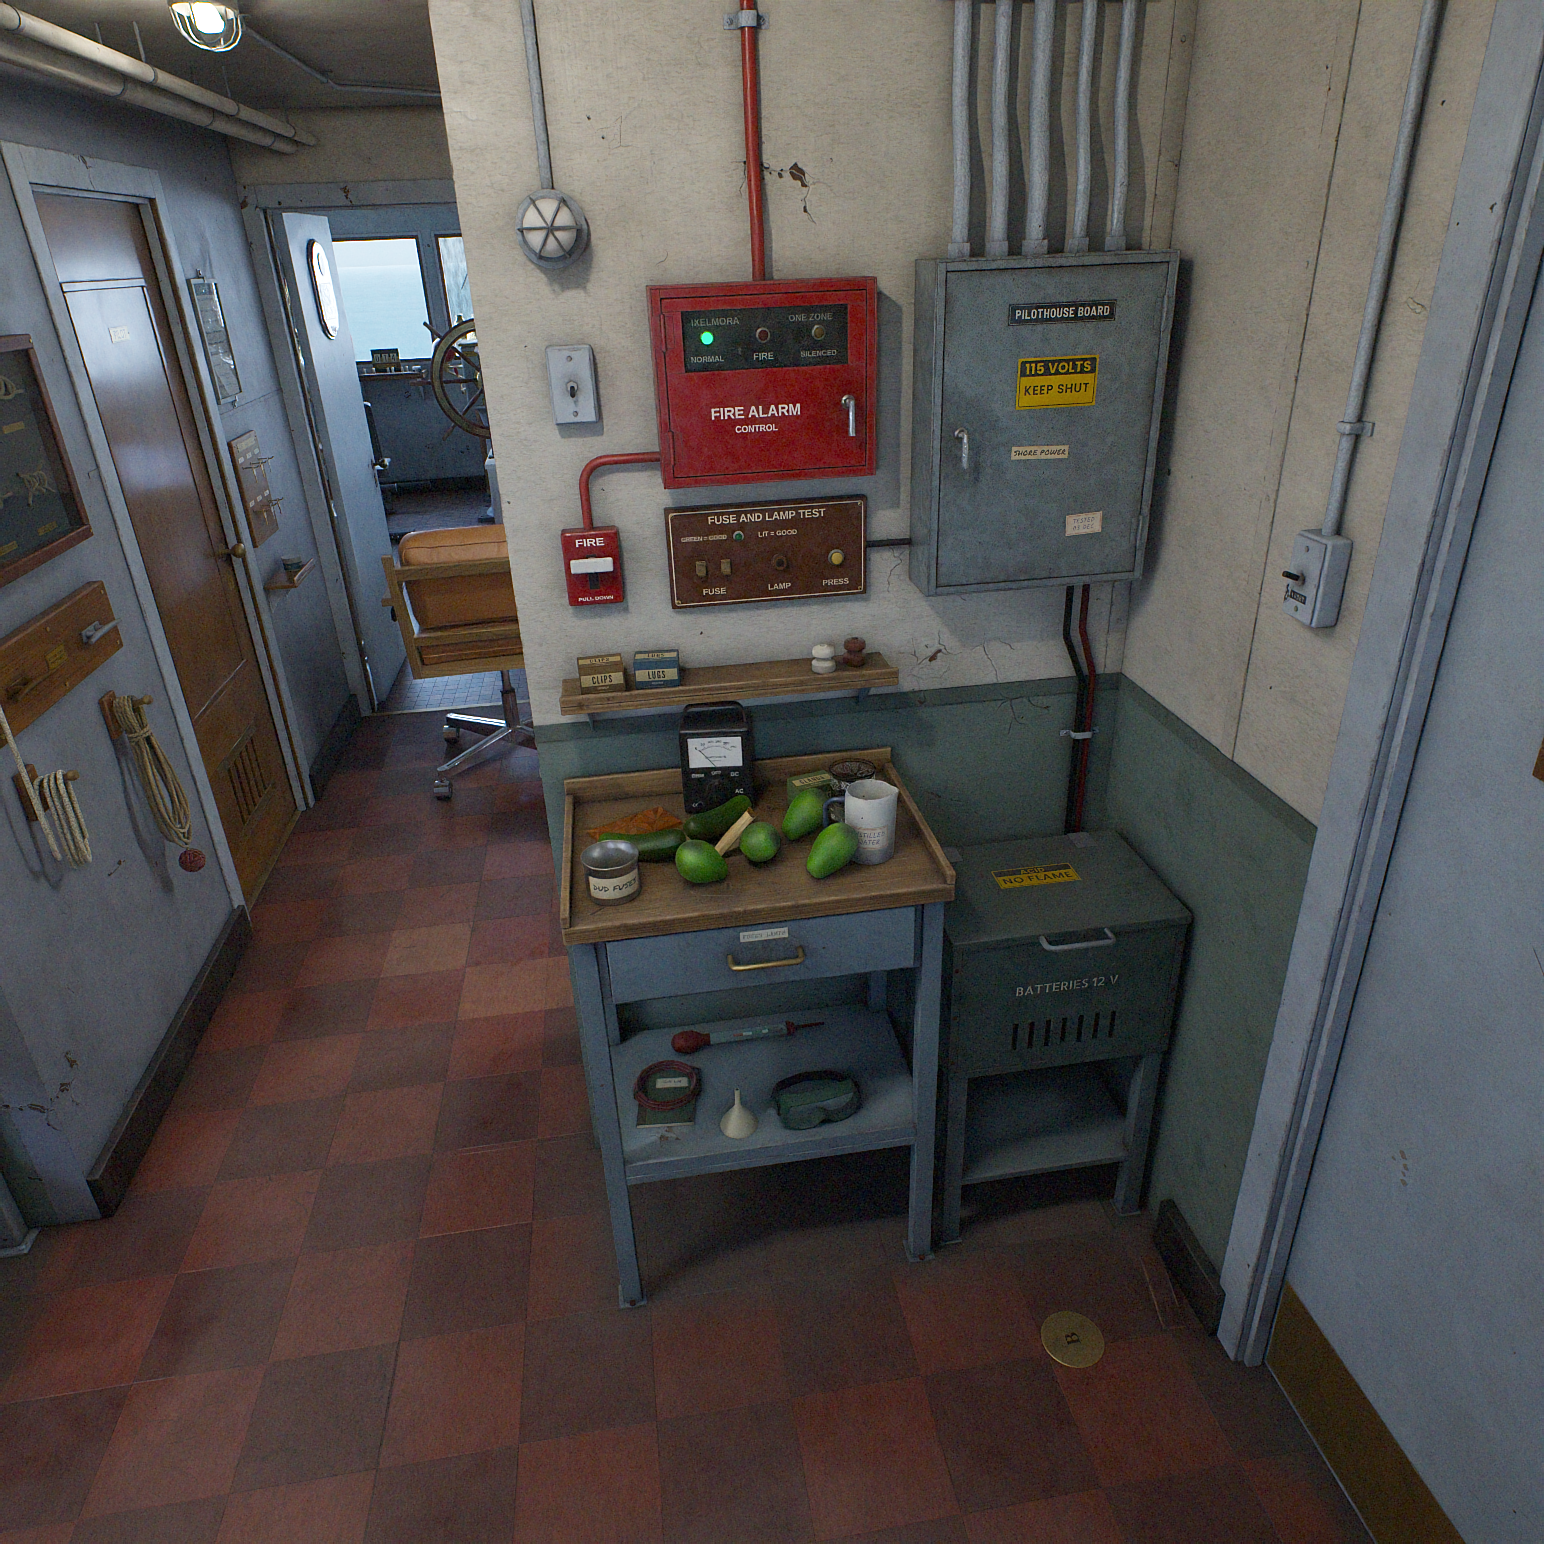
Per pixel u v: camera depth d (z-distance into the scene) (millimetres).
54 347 2381
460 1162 2325
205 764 3079
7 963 1987
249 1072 2609
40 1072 2057
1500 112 1063
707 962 1668
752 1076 2076
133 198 2904
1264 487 1519
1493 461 1175
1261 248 1476
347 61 2855
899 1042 2344
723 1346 1913
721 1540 1626
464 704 4706
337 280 4644
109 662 2489
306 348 4107
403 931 3133
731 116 1542
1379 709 1321
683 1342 1923
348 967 2983
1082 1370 1848
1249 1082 1720
